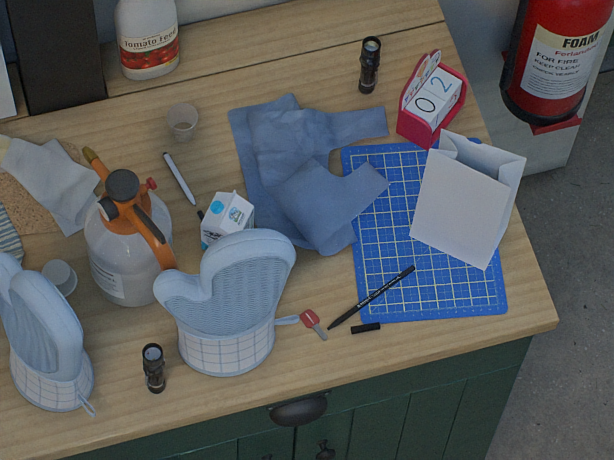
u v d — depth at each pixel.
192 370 2.524
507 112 3.397
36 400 2.477
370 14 2.805
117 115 2.706
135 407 2.496
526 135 3.513
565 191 3.673
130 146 2.682
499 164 2.462
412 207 2.651
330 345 2.549
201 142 2.690
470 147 2.450
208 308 2.359
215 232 2.537
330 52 2.771
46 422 2.481
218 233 2.536
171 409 2.496
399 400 2.760
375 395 2.705
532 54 2.924
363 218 2.640
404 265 2.608
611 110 3.765
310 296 2.582
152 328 2.550
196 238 2.617
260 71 2.750
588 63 2.945
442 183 2.472
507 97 3.090
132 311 2.561
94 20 2.526
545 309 2.587
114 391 2.505
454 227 2.554
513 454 3.412
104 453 2.587
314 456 2.891
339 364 2.536
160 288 2.314
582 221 3.644
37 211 2.625
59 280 2.543
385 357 2.544
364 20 2.800
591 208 3.658
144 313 2.560
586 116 3.756
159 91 2.727
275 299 2.386
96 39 2.571
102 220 2.397
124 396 2.502
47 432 2.474
